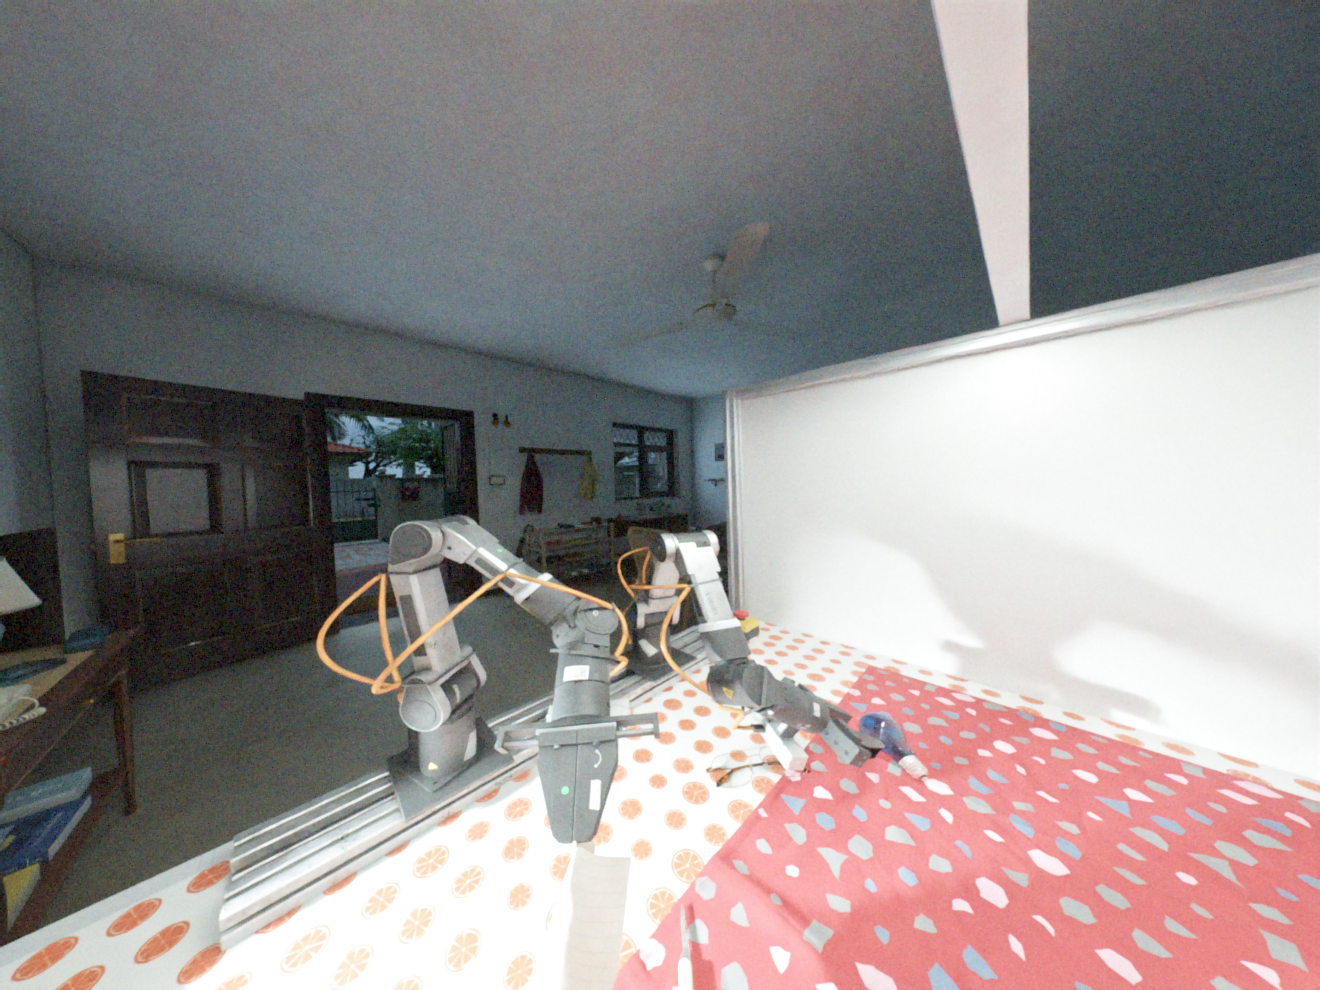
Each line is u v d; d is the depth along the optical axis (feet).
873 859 1.276
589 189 4.706
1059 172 4.602
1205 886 1.171
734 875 1.224
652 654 2.420
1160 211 5.337
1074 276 7.065
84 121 3.704
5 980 1.010
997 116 0.864
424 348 9.573
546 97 3.571
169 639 6.165
